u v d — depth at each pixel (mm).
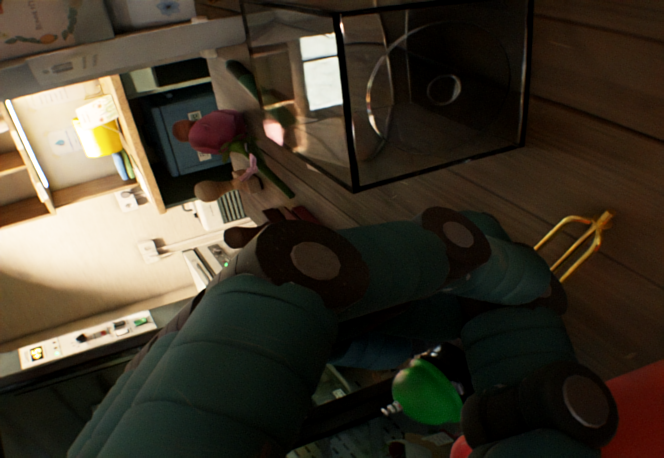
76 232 2767
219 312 66
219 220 2726
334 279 76
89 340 1900
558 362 103
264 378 59
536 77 197
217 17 484
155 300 3220
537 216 233
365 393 1624
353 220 416
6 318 2866
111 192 2495
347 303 74
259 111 495
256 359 61
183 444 50
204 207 2641
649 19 143
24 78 656
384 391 1625
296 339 65
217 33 386
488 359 110
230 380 58
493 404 105
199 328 65
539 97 203
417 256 91
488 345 111
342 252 81
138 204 2838
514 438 93
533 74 197
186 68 2203
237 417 55
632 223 187
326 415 1560
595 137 185
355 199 395
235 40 436
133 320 1986
